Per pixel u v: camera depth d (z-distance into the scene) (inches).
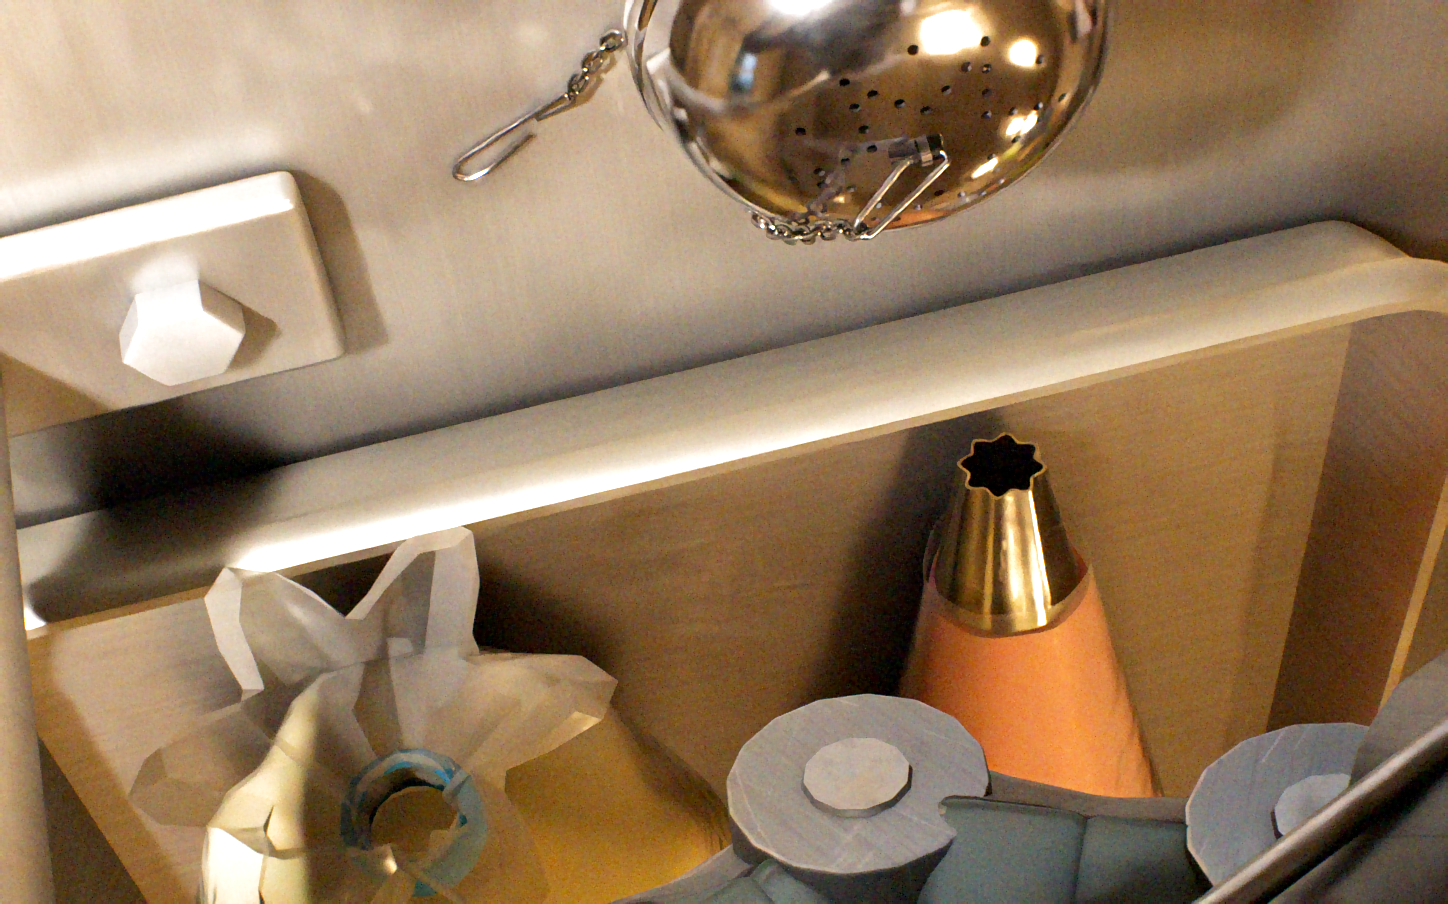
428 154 12.78
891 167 10.10
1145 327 14.01
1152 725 19.72
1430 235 15.40
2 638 11.73
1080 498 16.70
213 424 14.14
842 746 6.64
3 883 10.95
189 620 15.45
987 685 15.96
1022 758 16.31
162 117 12.12
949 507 15.63
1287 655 19.14
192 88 12.01
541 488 13.74
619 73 12.62
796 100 9.85
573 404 14.53
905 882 6.33
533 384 14.53
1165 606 18.19
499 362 14.29
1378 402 16.02
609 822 14.61
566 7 12.17
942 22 9.68
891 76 9.77
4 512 12.26
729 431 13.84
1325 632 18.43
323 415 14.31
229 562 13.63
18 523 14.45
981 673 15.91
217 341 12.81
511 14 12.12
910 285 14.60
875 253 14.28
